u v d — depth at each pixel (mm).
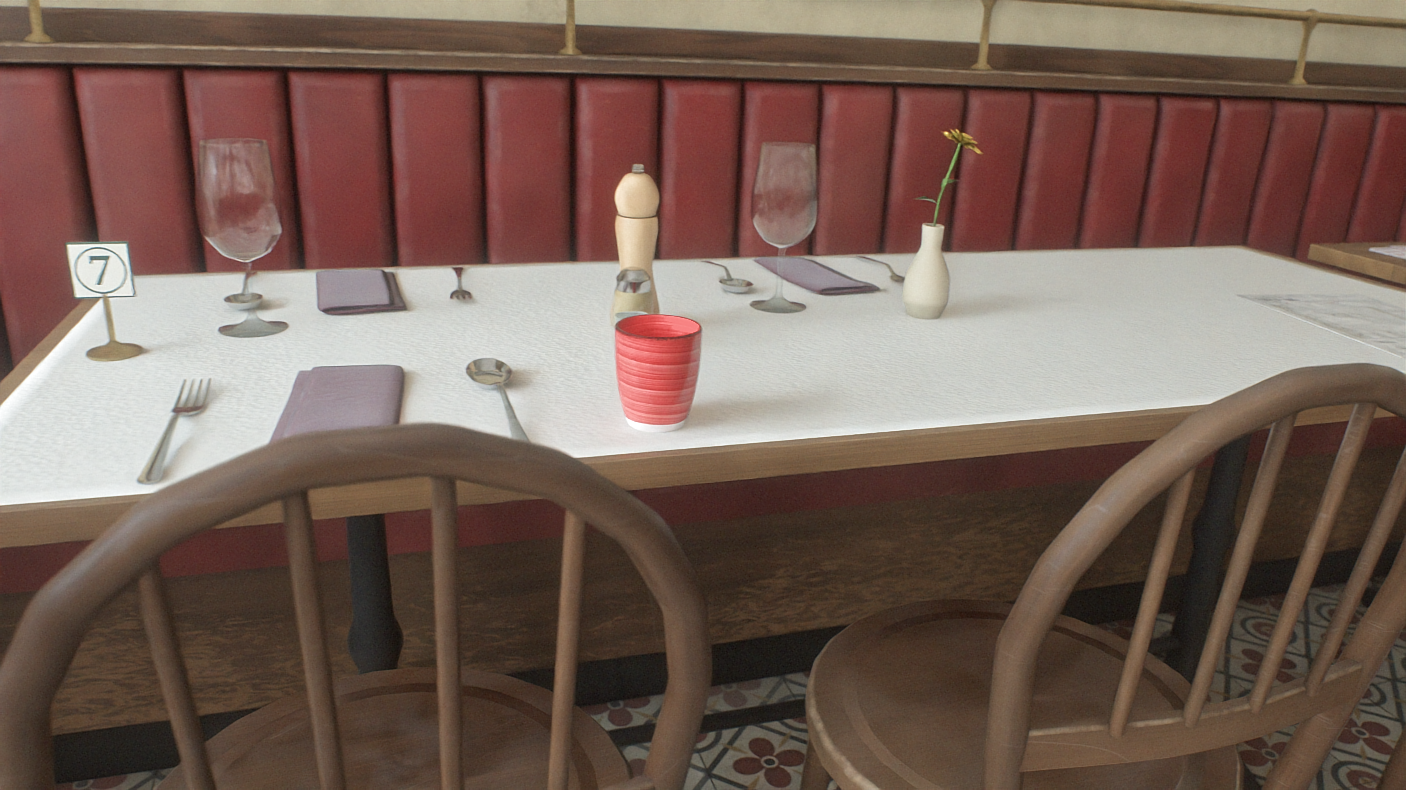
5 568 1260
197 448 768
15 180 1495
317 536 1370
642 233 1066
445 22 1698
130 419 817
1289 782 837
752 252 1892
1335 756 1625
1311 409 993
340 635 1467
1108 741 709
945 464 1648
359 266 1692
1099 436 920
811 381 977
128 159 1535
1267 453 629
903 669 1030
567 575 528
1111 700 993
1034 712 971
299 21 1631
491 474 475
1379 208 2326
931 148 1934
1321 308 1351
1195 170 2133
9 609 1312
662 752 626
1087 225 2107
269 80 1561
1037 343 1134
